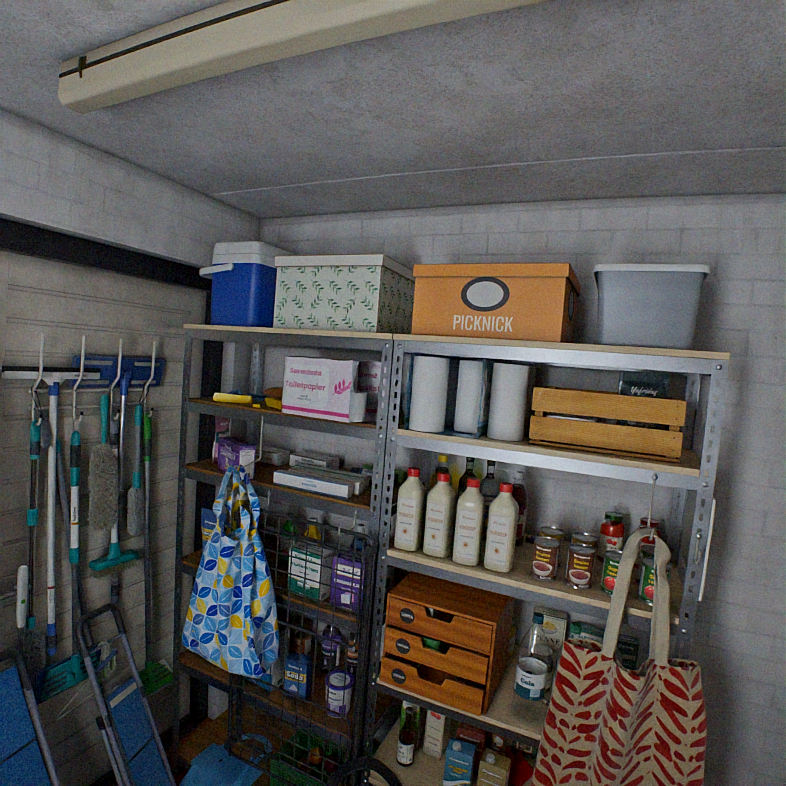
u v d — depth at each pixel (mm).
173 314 2105
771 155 1251
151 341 2017
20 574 1527
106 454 1793
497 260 1883
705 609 1605
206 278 2179
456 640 1496
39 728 1478
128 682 1831
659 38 862
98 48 1010
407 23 755
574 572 1384
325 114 1275
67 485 1741
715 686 1591
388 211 2072
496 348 1434
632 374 1387
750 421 1544
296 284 1759
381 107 1218
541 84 1056
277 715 1807
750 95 999
